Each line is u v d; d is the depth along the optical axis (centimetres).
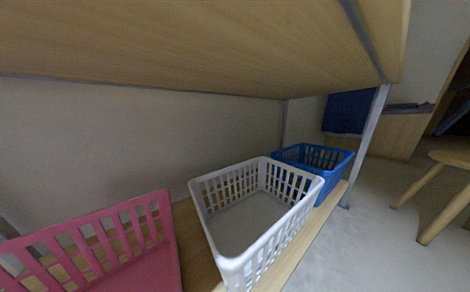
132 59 22.2
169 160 56.5
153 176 54.1
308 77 37.5
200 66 26.4
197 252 36.3
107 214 28.9
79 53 19.6
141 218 49.6
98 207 45.3
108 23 13.8
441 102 242.7
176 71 28.7
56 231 24.6
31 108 31.8
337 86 52.2
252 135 86.8
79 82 32.4
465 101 241.2
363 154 61.4
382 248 51.3
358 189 90.8
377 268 44.9
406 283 40.7
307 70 31.3
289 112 108.8
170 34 16.0
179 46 18.7
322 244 53.8
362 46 20.7
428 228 50.8
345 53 23.0
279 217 46.9
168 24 14.3
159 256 35.1
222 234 41.0
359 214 68.7
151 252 36.3
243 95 66.2
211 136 66.7
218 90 51.2
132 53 20.2
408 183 95.8
